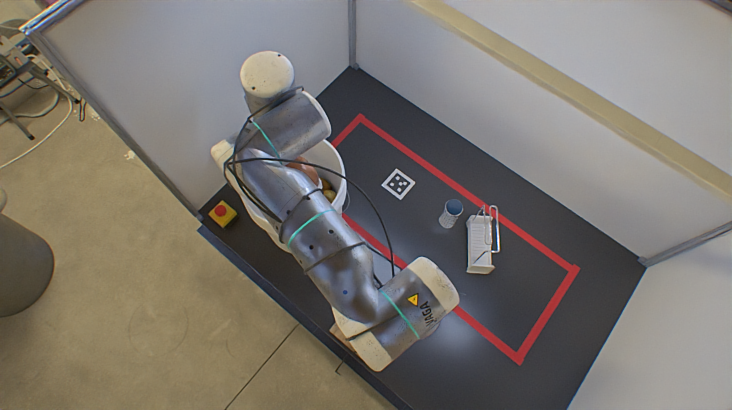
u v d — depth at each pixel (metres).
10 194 2.443
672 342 1.087
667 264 1.412
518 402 1.368
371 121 1.767
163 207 2.422
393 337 0.671
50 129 2.612
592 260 1.551
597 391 1.263
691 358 0.975
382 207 1.622
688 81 0.983
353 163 1.692
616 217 1.487
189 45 1.099
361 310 0.683
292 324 2.185
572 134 1.345
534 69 0.714
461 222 1.602
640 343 1.228
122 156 2.544
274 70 0.809
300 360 2.119
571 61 1.155
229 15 1.146
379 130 1.751
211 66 1.209
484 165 1.695
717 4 0.817
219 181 1.608
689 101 1.016
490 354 1.424
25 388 2.050
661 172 1.222
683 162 0.649
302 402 2.046
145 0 0.923
